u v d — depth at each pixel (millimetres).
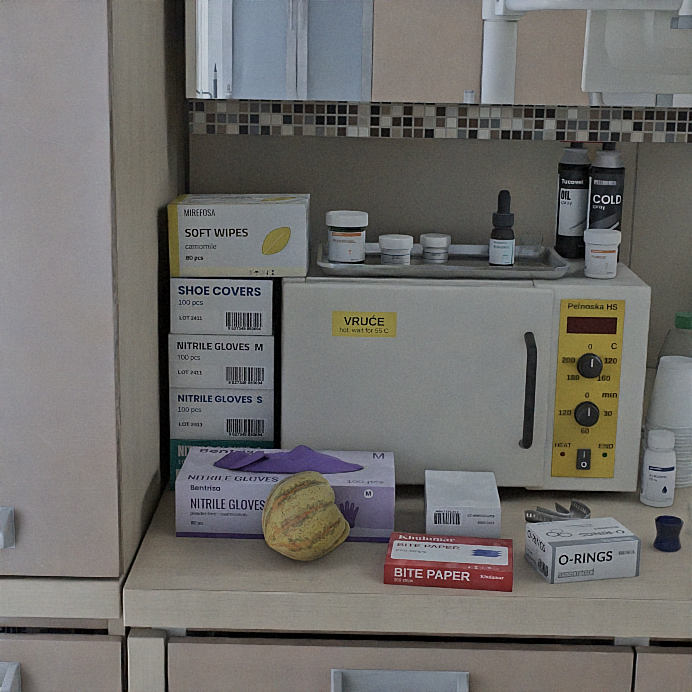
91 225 1274
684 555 1454
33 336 1299
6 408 1316
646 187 1801
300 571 1391
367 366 1571
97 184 1265
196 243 1563
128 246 1362
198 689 1384
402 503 1598
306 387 1578
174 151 1697
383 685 1380
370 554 1440
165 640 1381
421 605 1339
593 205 1694
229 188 1807
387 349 1566
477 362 1569
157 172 1554
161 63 1568
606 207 1686
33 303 1292
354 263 1665
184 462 1527
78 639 1377
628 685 1379
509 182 1802
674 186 1801
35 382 1310
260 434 1610
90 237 1277
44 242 1278
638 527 1535
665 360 1661
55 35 1234
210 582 1359
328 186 1805
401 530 1511
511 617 1341
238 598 1339
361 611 1341
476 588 1353
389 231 1818
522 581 1377
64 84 1244
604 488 1608
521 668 1376
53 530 1345
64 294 1290
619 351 1567
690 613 1338
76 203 1269
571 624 1342
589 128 1634
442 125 1635
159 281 1587
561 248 1740
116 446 1325
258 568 1397
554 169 1797
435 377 1574
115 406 1316
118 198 1298
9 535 1333
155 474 1586
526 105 1628
